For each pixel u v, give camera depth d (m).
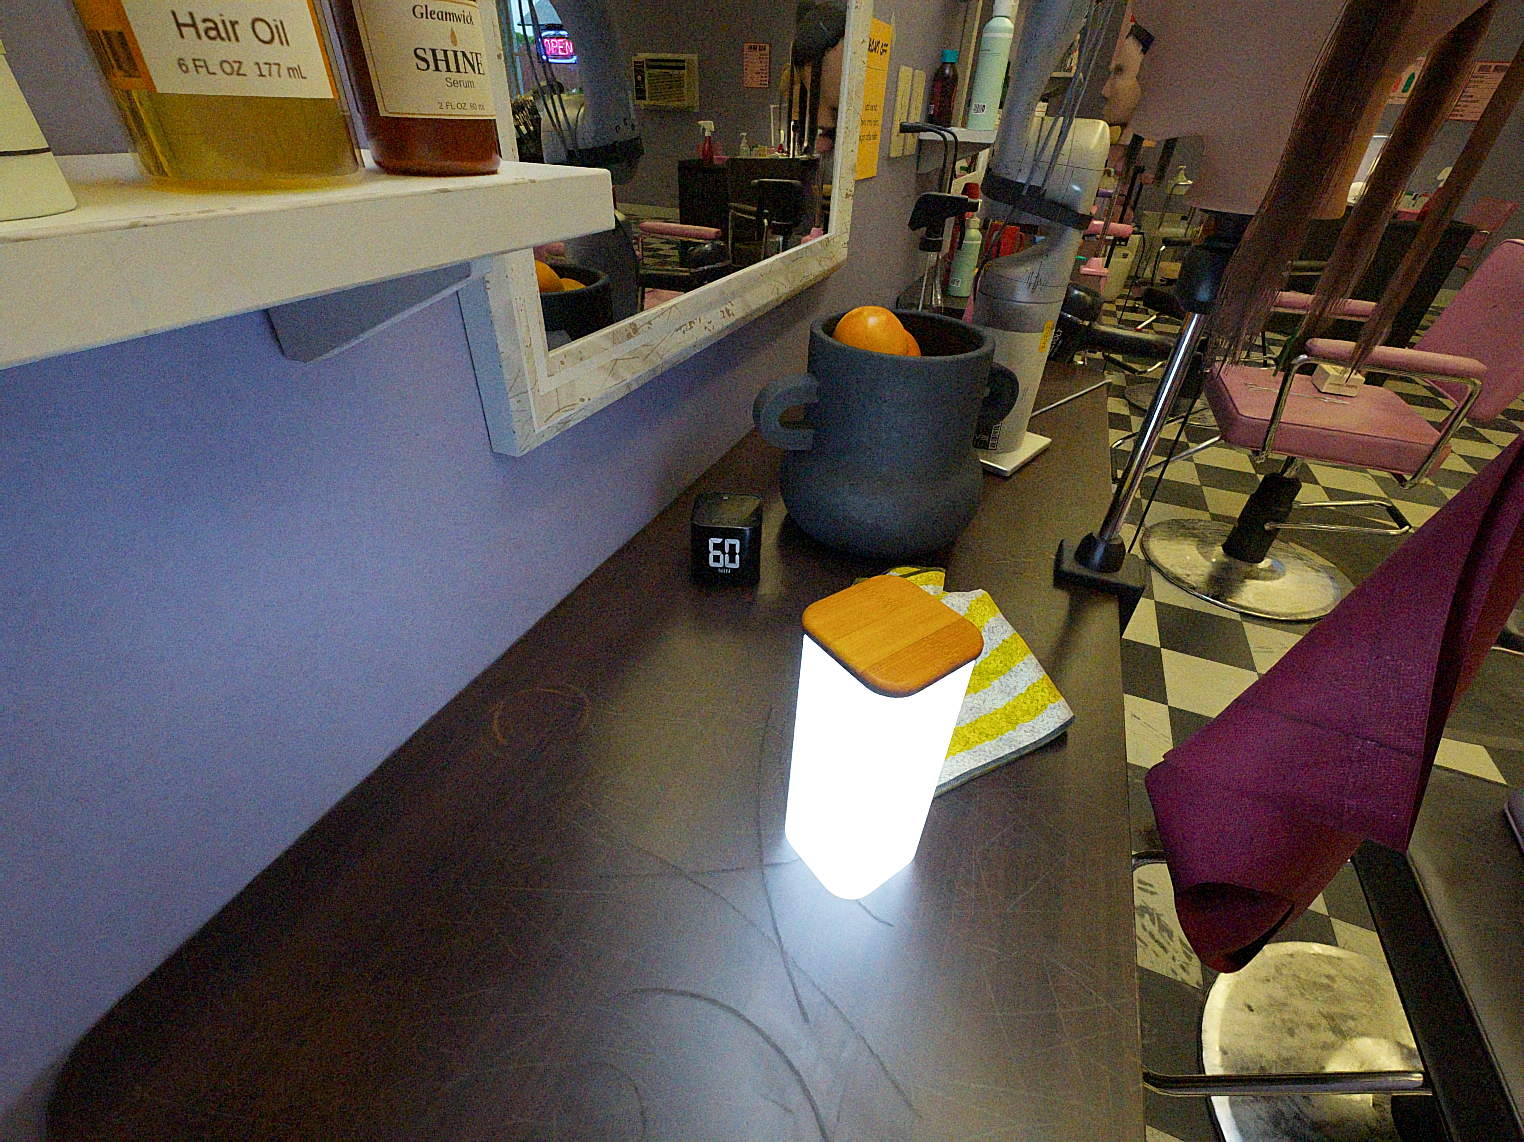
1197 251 0.450
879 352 0.507
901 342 0.529
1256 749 0.345
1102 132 0.607
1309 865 0.346
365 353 0.332
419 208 0.175
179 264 0.130
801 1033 0.298
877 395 0.519
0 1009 0.257
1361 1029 1.017
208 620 0.294
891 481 0.556
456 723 0.437
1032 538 0.658
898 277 1.461
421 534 0.395
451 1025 0.295
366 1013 0.297
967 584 0.589
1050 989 0.318
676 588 0.567
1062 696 0.480
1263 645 1.825
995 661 0.466
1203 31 0.368
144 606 0.269
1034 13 0.563
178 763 0.297
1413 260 0.373
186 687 0.292
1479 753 1.533
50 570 0.238
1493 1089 0.576
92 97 0.217
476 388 0.406
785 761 0.422
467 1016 0.298
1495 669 1.764
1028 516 0.694
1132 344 1.117
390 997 0.303
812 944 0.331
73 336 0.118
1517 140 5.136
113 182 0.162
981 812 0.397
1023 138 0.614
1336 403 1.781
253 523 0.302
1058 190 0.626
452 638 0.442
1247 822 0.353
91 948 0.283
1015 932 0.339
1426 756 0.291
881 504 0.556
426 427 0.378
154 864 0.299
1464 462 2.925
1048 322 0.703
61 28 0.207
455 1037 0.292
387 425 0.354
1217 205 0.409
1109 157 5.744
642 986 0.312
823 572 0.596
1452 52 0.397
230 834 0.329
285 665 0.334
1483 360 1.613
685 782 0.406
